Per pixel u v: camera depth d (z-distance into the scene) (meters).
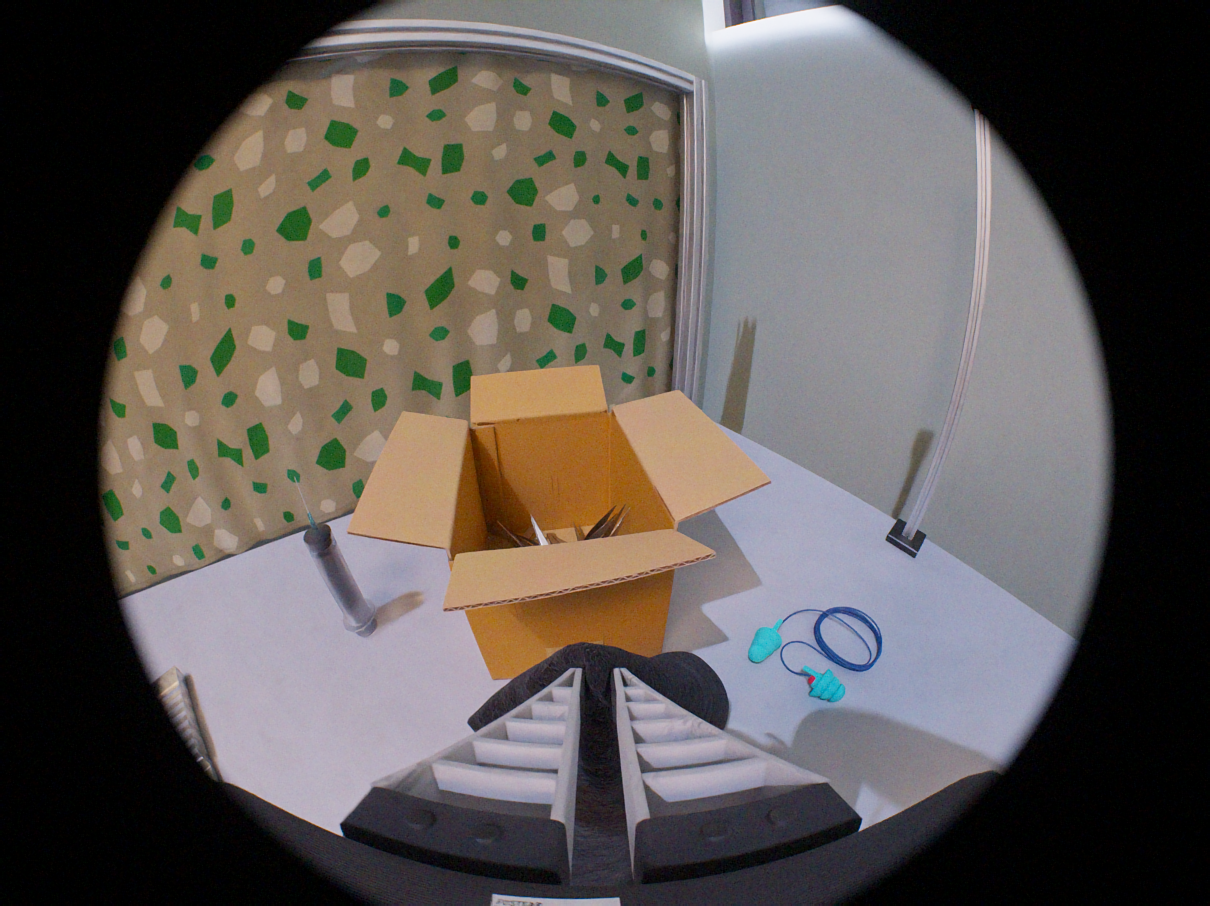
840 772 0.223
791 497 0.589
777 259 0.831
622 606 0.307
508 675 0.328
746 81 0.636
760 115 0.668
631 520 0.408
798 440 0.952
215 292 0.290
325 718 0.255
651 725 0.080
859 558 0.463
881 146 0.486
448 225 0.461
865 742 0.243
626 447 0.399
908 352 0.641
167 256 0.214
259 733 0.209
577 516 0.516
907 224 0.531
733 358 1.048
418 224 0.439
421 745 0.259
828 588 0.424
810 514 0.551
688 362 0.775
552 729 0.079
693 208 0.627
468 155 0.423
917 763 0.202
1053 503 0.398
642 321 0.724
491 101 0.387
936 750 0.205
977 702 0.230
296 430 0.440
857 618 0.376
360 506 0.254
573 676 0.123
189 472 0.337
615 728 0.119
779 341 0.912
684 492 0.302
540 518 0.506
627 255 0.648
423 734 0.269
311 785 0.187
